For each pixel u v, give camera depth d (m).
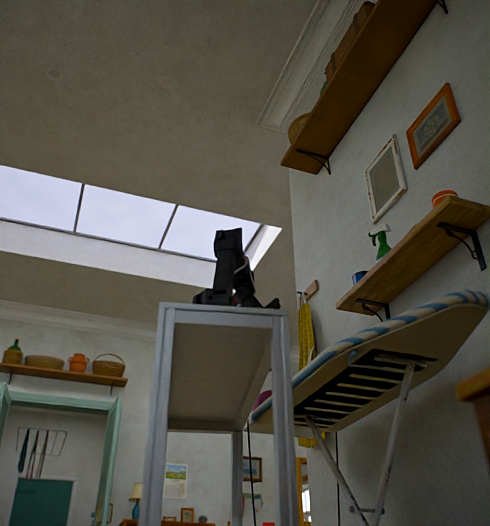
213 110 3.740
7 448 8.326
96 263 5.388
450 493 1.614
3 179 4.818
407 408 1.882
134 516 5.246
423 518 1.703
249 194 4.470
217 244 1.751
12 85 3.557
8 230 5.239
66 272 5.434
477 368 1.608
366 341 1.472
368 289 2.021
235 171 4.243
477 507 1.508
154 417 1.187
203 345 1.515
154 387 1.224
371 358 1.551
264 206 4.599
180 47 3.332
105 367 5.848
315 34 3.224
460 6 2.040
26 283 5.602
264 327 1.346
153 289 5.718
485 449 0.825
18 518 7.909
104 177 4.290
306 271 2.913
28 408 8.707
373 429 2.050
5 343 5.816
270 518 5.842
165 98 3.653
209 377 1.710
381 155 2.363
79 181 4.327
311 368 1.642
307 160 2.927
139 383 6.104
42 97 3.639
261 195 4.481
